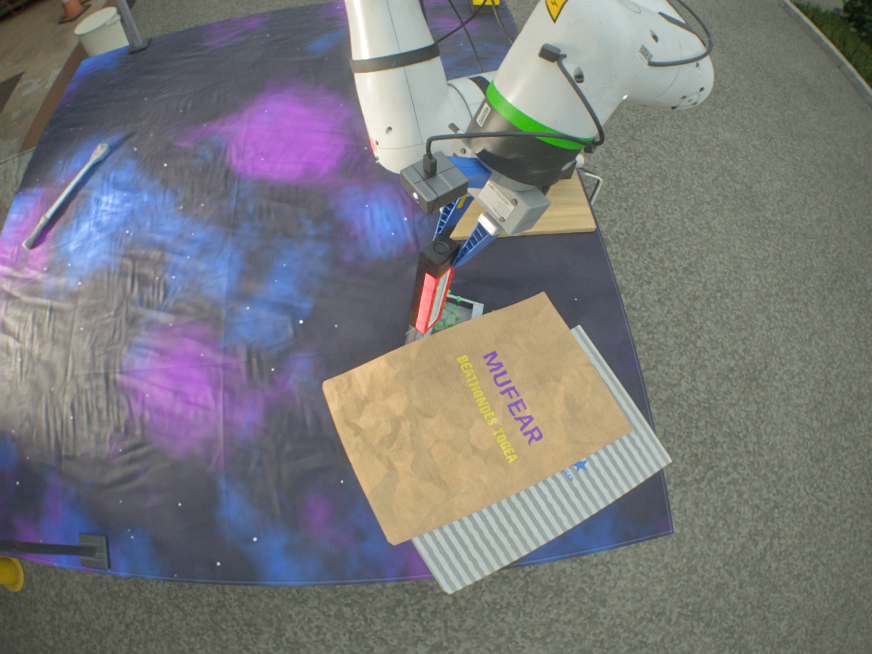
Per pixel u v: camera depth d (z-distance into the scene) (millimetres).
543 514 695
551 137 379
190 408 745
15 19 3123
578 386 776
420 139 674
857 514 1476
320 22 1175
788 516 1496
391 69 608
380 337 805
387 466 719
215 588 1379
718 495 1544
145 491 683
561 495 707
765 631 1307
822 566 1397
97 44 2316
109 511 663
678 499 1542
